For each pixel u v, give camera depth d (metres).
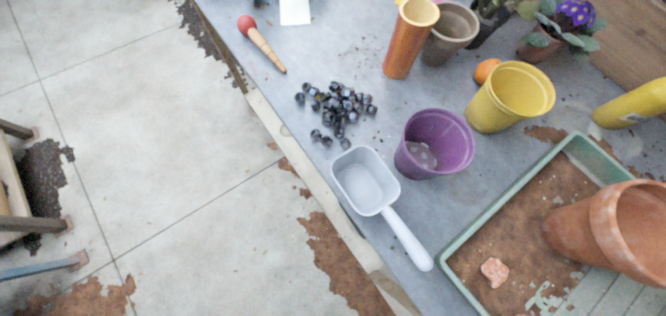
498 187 0.462
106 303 1.088
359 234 1.000
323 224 1.253
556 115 0.524
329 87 0.481
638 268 0.291
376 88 0.524
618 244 0.300
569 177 0.469
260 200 1.279
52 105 1.402
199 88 1.490
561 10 0.504
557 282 0.403
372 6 0.607
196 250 1.181
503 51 0.579
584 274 0.412
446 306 0.389
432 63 0.536
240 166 1.336
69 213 1.209
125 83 1.476
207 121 1.418
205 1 0.584
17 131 1.261
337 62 0.543
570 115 0.526
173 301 1.105
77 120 1.379
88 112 1.399
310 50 0.550
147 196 1.256
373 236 0.419
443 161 0.439
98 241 1.173
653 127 0.527
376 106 0.487
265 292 1.136
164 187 1.276
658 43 0.478
